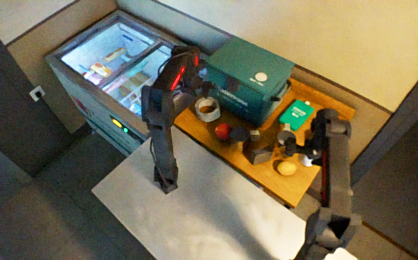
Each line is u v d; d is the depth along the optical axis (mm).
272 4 1072
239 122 1184
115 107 1336
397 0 754
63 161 2133
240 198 999
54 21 1576
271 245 901
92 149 2186
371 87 1022
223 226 945
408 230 1698
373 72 974
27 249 1737
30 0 1389
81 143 2224
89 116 1909
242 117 1184
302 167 1048
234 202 992
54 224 1840
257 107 1062
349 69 1038
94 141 2230
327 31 993
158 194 1022
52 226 1832
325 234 554
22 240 1773
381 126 1108
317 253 600
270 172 1042
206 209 981
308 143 785
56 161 2135
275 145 1065
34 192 1985
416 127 2164
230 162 1079
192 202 998
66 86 1728
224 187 1026
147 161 1105
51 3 1498
